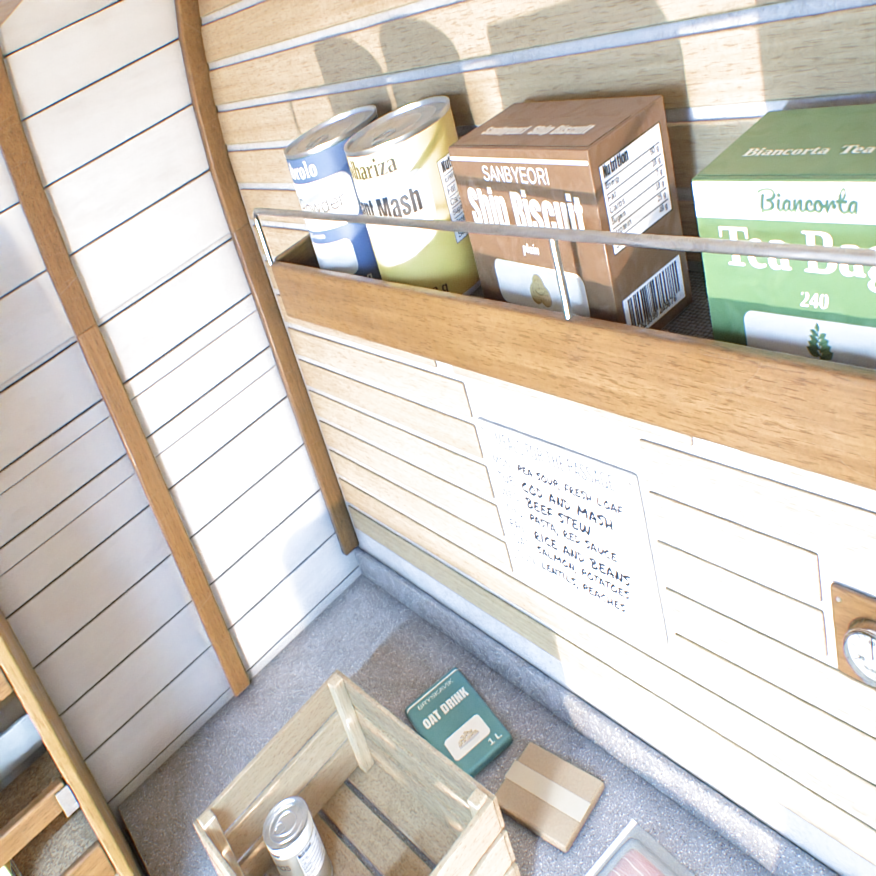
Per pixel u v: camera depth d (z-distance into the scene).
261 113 1.363
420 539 1.575
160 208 1.503
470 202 0.814
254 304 1.653
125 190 1.451
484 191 0.786
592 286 0.707
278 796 1.366
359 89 1.109
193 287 1.574
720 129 0.701
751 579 0.905
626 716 1.244
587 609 1.205
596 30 0.760
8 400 1.411
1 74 1.205
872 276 0.507
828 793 0.945
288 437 1.743
